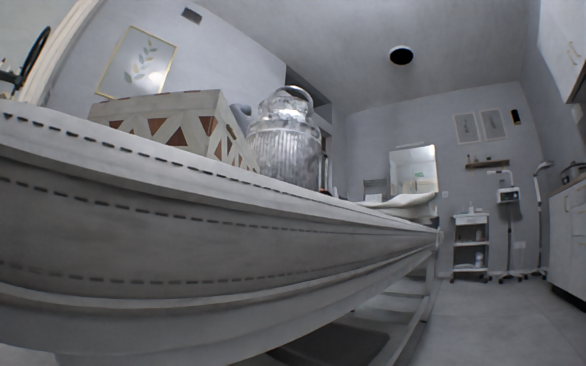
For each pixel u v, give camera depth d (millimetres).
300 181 418
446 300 1473
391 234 236
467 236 2303
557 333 341
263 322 104
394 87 3005
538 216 1613
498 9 1137
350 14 1894
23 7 702
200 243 73
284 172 413
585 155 679
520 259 1688
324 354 519
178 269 66
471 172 2416
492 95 2259
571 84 535
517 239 1785
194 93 167
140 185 58
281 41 2413
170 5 1586
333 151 3507
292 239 109
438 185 2730
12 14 617
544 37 658
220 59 2033
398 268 303
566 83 595
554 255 855
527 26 1069
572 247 595
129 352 55
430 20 1686
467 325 904
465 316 1045
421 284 2193
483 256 2041
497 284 1570
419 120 3076
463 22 1531
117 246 52
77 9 783
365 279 203
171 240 66
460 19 1512
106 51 1199
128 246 55
